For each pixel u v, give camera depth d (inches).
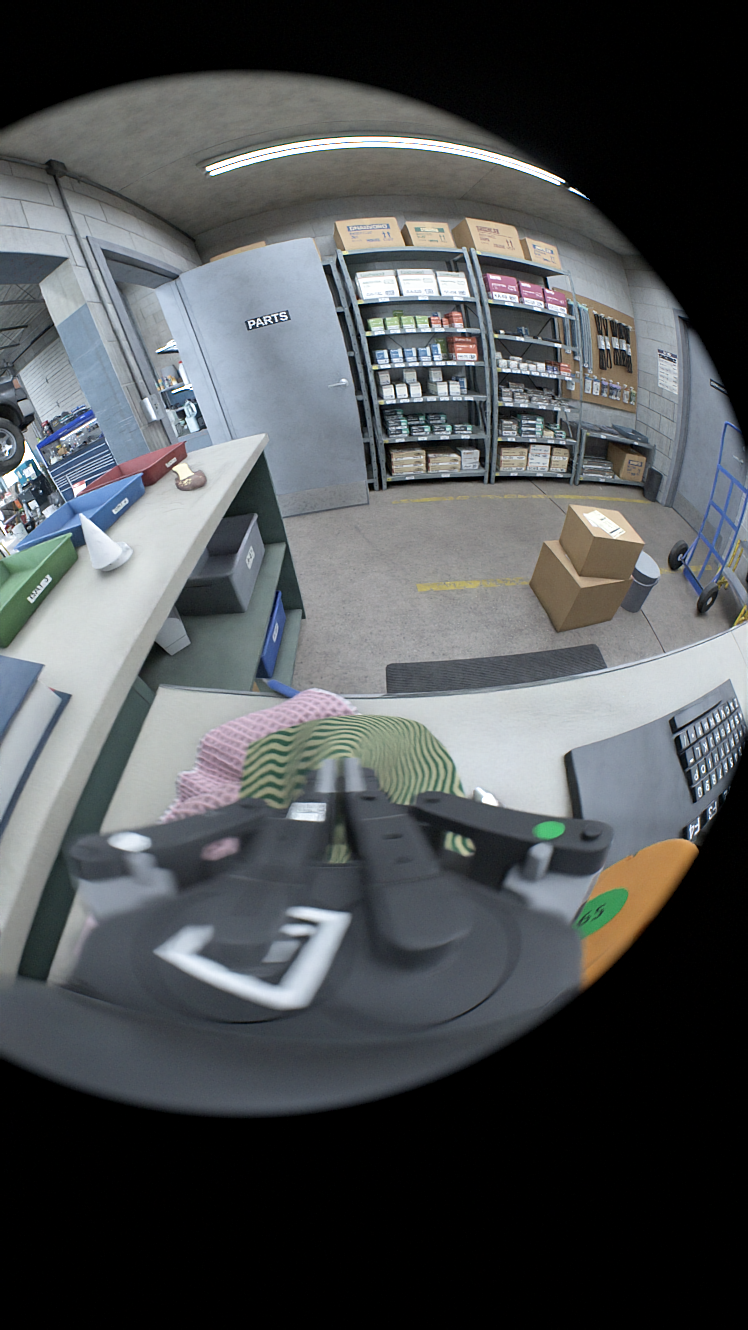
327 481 86.98
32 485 213.15
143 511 27.67
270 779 7.15
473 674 40.50
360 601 61.67
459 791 6.56
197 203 35.57
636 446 43.41
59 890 7.45
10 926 4.05
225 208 40.66
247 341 62.10
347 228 38.97
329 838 2.82
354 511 89.69
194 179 24.39
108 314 31.83
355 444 77.55
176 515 23.76
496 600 48.87
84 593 18.76
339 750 5.02
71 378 185.10
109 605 16.51
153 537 21.82
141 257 35.66
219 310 56.56
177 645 38.12
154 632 14.99
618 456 49.16
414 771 6.96
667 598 23.26
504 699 7.98
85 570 21.65
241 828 2.67
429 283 44.60
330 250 52.81
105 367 35.75
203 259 61.87
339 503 91.25
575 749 5.04
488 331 47.05
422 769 7.11
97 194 18.69
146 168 16.56
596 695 5.90
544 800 4.87
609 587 27.94
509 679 36.82
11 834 6.94
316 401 71.13
